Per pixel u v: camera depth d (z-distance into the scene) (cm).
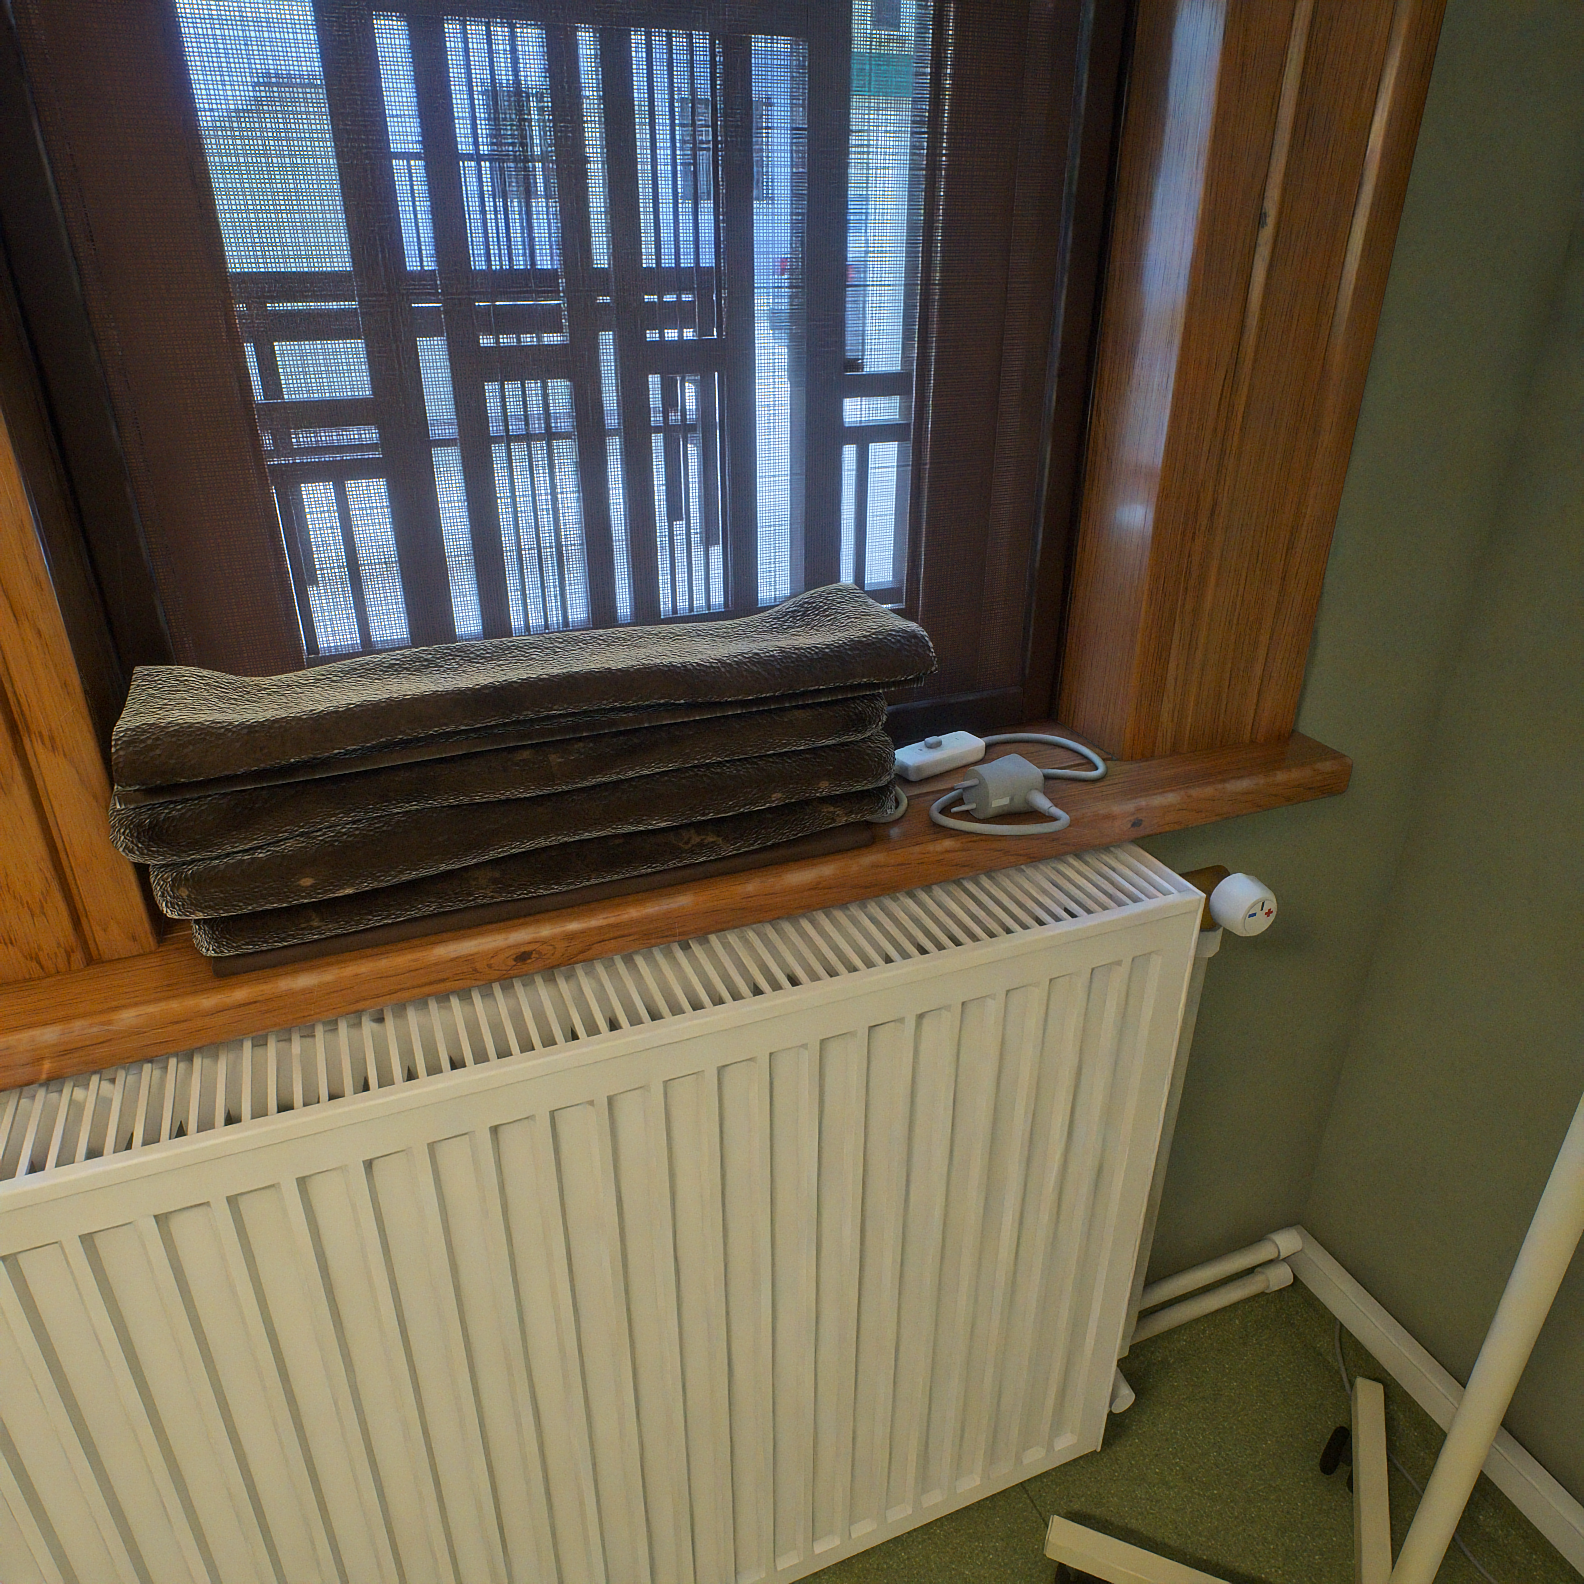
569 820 66.2
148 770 55.0
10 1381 59.5
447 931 67.0
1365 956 113.7
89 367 60.6
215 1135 57.7
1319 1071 119.1
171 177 59.2
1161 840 95.5
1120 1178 89.1
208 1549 69.4
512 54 62.7
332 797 60.9
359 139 61.6
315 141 60.9
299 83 59.6
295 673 68.0
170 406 68.6
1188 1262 124.8
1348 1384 122.5
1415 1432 118.5
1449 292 83.2
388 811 62.8
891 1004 71.7
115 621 66.1
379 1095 60.4
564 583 76.0
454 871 66.0
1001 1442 99.5
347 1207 63.0
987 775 78.3
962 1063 77.4
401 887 64.7
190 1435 65.4
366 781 61.8
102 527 63.9
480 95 62.9
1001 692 92.9
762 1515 89.5
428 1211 64.5
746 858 73.0
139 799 57.0
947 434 89.0
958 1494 99.2
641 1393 78.8
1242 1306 131.9
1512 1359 75.0
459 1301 68.6
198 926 61.8
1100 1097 83.8
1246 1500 113.4
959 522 85.6
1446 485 91.2
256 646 70.2
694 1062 67.5
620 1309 73.7
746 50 67.0
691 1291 76.5
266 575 68.8
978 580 88.3
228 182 60.2
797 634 73.4
